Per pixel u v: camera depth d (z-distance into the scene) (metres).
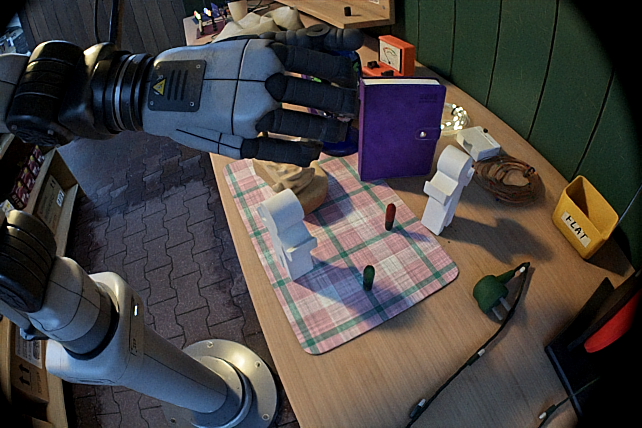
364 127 0.370
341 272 0.352
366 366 0.281
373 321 0.309
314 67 0.181
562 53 0.301
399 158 0.409
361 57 0.728
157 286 1.417
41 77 0.154
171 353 0.656
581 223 0.287
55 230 1.575
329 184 0.442
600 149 0.300
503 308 0.291
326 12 0.731
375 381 0.269
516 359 0.249
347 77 0.191
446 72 0.617
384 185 0.429
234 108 0.175
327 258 0.366
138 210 1.779
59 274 0.372
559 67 0.321
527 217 0.363
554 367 0.224
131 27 2.131
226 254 1.498
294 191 0.385
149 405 1.025
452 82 0.615
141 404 1.026
